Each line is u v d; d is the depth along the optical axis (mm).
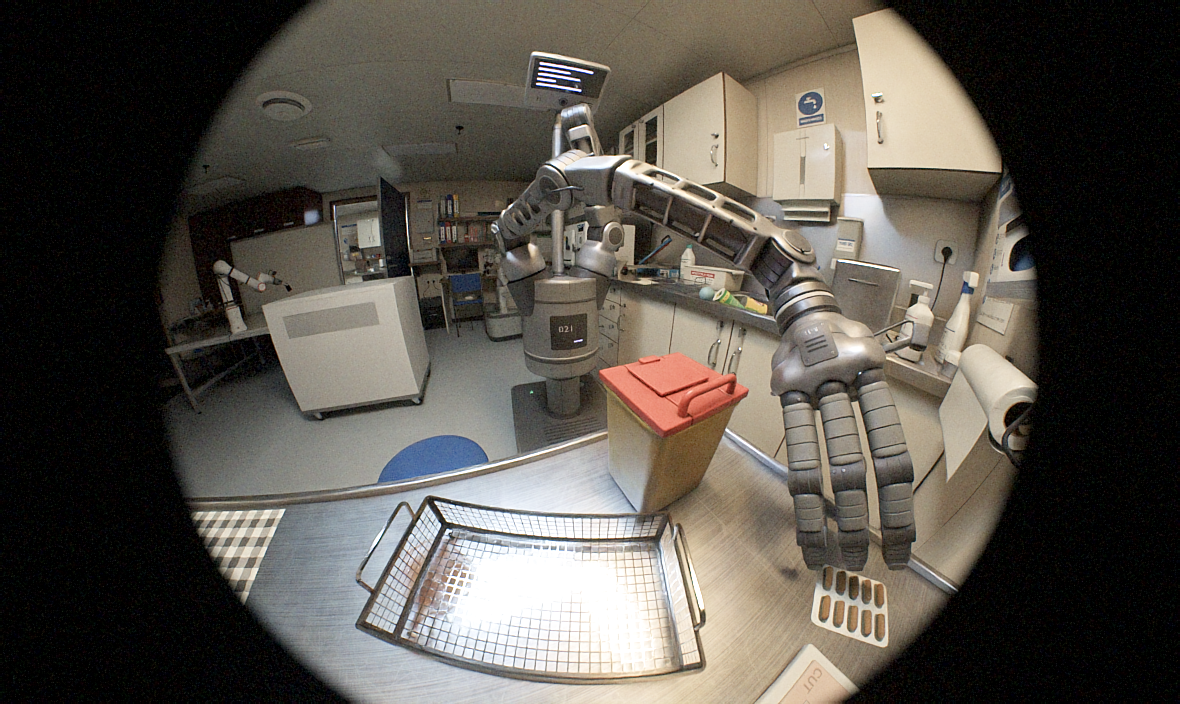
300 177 1445
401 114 1137
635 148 1451
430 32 555
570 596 154
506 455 1245
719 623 122
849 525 115
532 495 259
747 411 774
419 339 1774
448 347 2662
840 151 647
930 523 172
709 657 97
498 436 1384
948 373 275
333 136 1075
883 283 429
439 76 876
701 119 956
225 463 591
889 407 122
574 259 1953
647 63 912
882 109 337
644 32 688
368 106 924
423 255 2776
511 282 919
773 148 931
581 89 699
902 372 334
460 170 2560
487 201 3245
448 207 2827
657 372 242
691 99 961
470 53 757
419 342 1762
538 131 1779
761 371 715
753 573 158
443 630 104
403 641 86
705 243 355
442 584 146
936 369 310
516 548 186
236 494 493
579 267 984
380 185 1806
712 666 90
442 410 1568
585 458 321
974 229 302
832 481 134
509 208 645
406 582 138
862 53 294
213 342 813
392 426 1335
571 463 311
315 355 1096
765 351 695
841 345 168
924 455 284
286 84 440
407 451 600
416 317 1758
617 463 262
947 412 193
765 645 95
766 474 274
